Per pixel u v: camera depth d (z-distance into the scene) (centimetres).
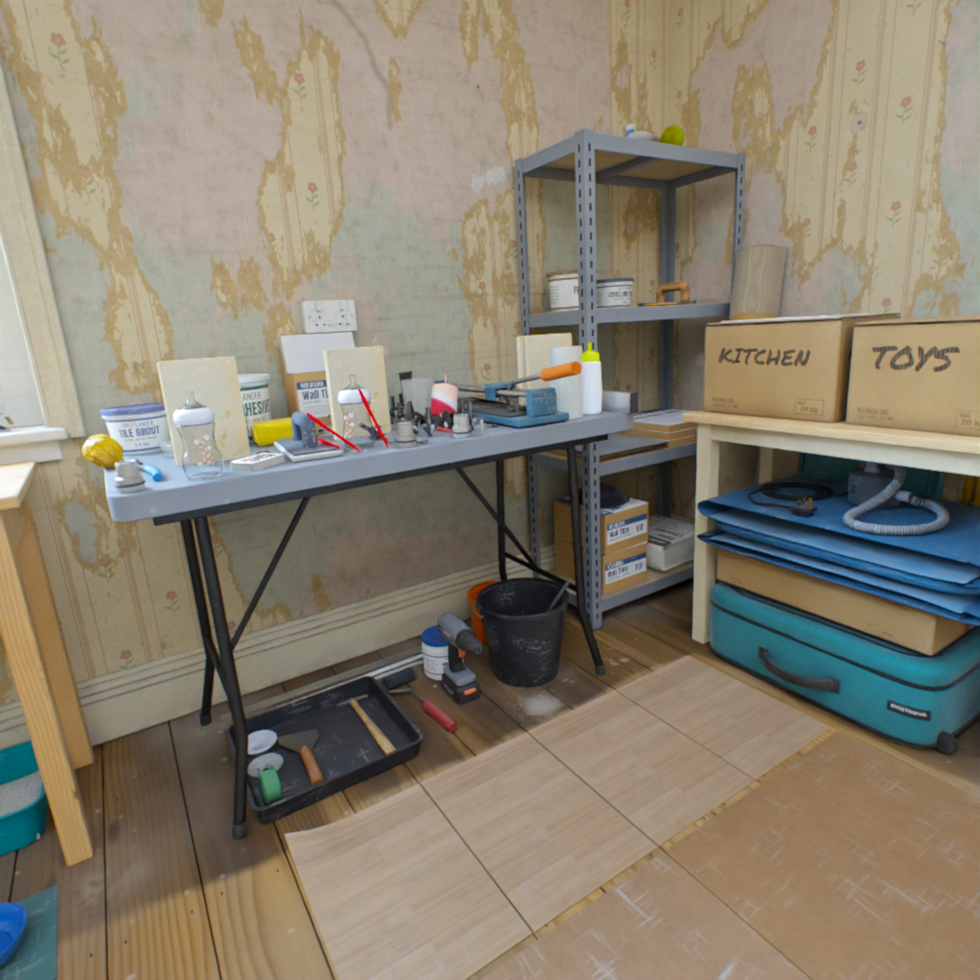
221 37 150.4
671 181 231.2
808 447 153.7
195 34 147.5
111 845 129.1
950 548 129.6
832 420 150.7
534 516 223.6
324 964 101.8
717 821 125.4
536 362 167.1
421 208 185.6
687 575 228.9
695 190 228.4
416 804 134.9
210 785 145.0
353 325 177.3
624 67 216.4
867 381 142.7
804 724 153.3
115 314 148.9
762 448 198.8
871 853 116.0
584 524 199.9
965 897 106.3
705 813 127.7
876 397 141.6
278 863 122.1
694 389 245.4
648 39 219.9
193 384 122.1
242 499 111.9
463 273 197.1
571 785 137.7
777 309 201.0
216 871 121.1
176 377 120.5
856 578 142.9
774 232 205.8
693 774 138.8
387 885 115.4
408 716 166.7
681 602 224.0
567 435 150.7
